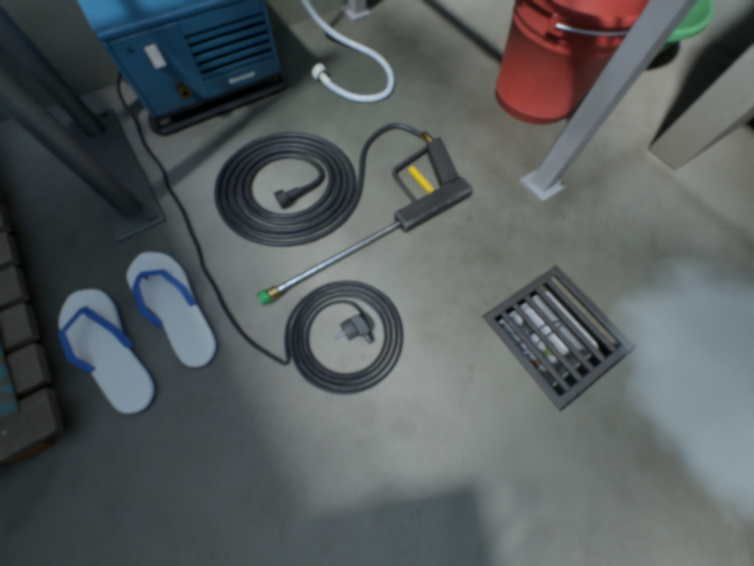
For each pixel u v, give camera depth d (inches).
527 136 31.47
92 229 25.91
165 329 22.20
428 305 24.11
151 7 23.61
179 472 19.36
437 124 31.79
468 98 33.44
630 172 29.98
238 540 18.13
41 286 23.85
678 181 29.70
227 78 28.90
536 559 18.16
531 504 19.21
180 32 24.55
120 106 31.55
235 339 22.68
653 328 23.88
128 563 17.59
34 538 17.90
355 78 34.20
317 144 29.69
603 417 21.29
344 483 19.37
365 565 17.84
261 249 25.62
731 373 22.70
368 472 19.64
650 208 28.36
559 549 18.37
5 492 18.72
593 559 18.23
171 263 24.21
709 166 30.56
